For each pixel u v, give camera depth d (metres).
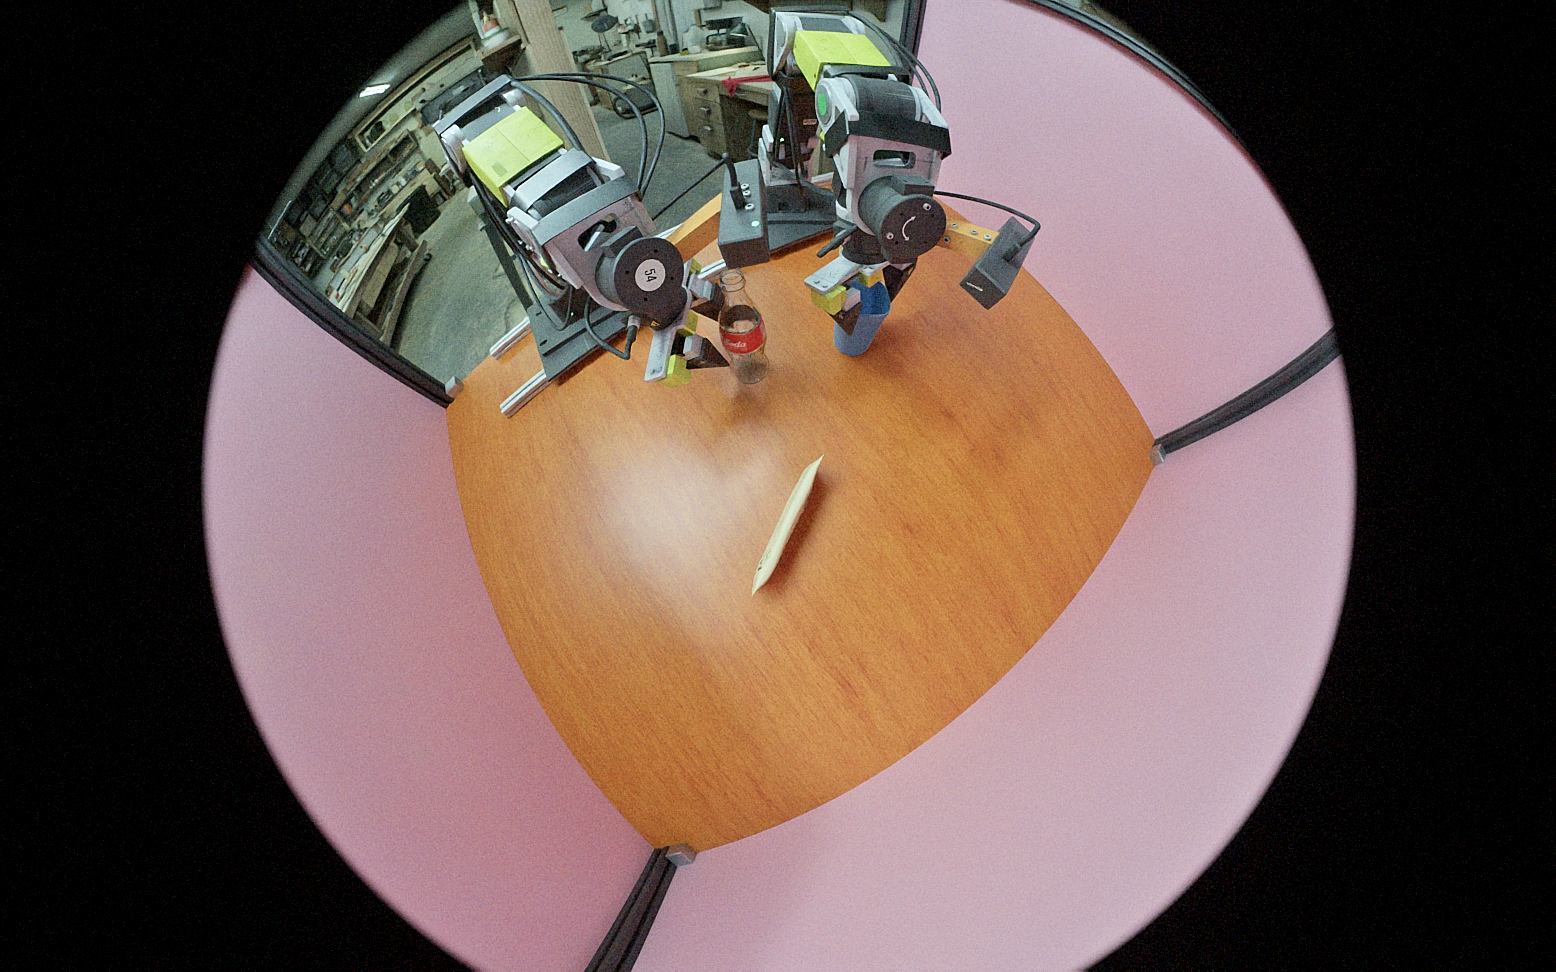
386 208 1.502
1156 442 0.407
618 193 0.174
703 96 1.301
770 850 0.260
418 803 0.087
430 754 0.143
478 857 0.093
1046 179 0.326
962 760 0.260
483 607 0.362
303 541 0.103
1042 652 0.328
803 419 0.435
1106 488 0.402
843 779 0.325
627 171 1.907
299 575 0.086
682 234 0.224
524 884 0.104
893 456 0.421
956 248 0.224
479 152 0.116
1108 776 0.112
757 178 0.200
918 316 0.474
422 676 0.198
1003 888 0.084
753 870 0.229
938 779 0.255
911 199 0.175
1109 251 0.319
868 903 0.132
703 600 0.386
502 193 0.153
